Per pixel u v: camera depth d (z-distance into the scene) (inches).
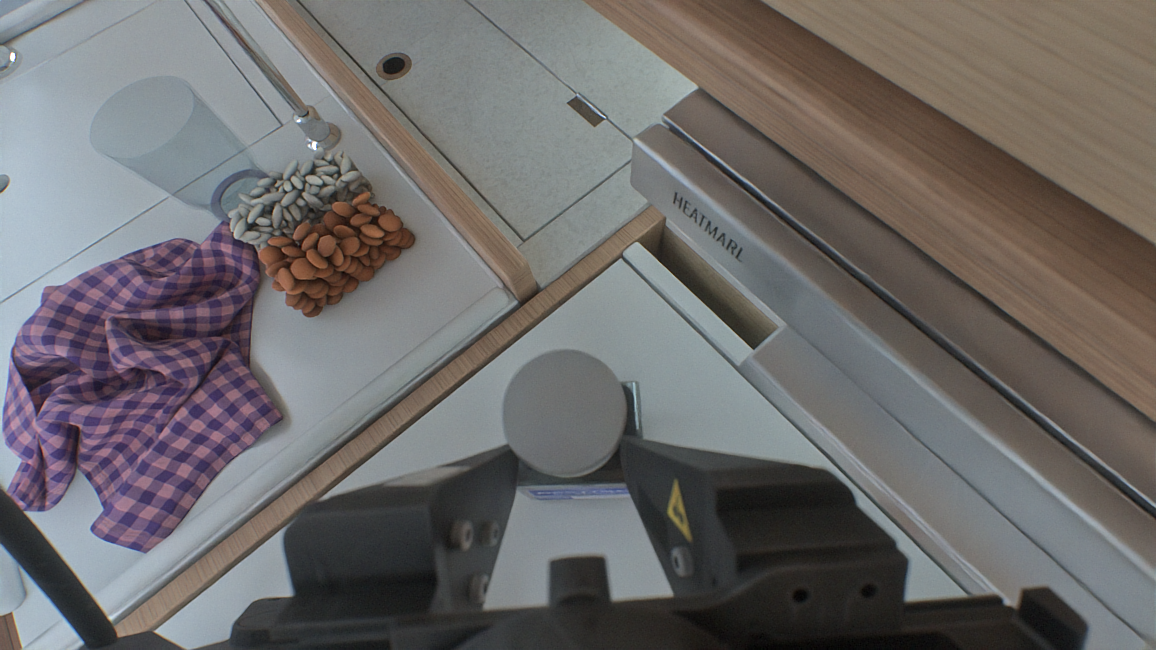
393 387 12.61
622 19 8.13
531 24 17.68
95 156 17.34
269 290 14.62
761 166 7.16
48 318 12.67
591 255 14.17
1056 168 4.42
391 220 13.46
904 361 5.95
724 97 7.42
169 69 18.74
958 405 5.70
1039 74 4.08
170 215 16.02
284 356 13.76
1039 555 6.03
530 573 11.21
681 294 13.45
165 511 12.08
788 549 3.04
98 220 16.22
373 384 12.49
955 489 6.38
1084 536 5.35
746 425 12.03
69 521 12.53
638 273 14.14
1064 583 5.91
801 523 3.29
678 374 12.65
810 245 6.63
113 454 13.03
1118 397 5.58
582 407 5.48
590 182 14.87
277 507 12.24
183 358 12.34
